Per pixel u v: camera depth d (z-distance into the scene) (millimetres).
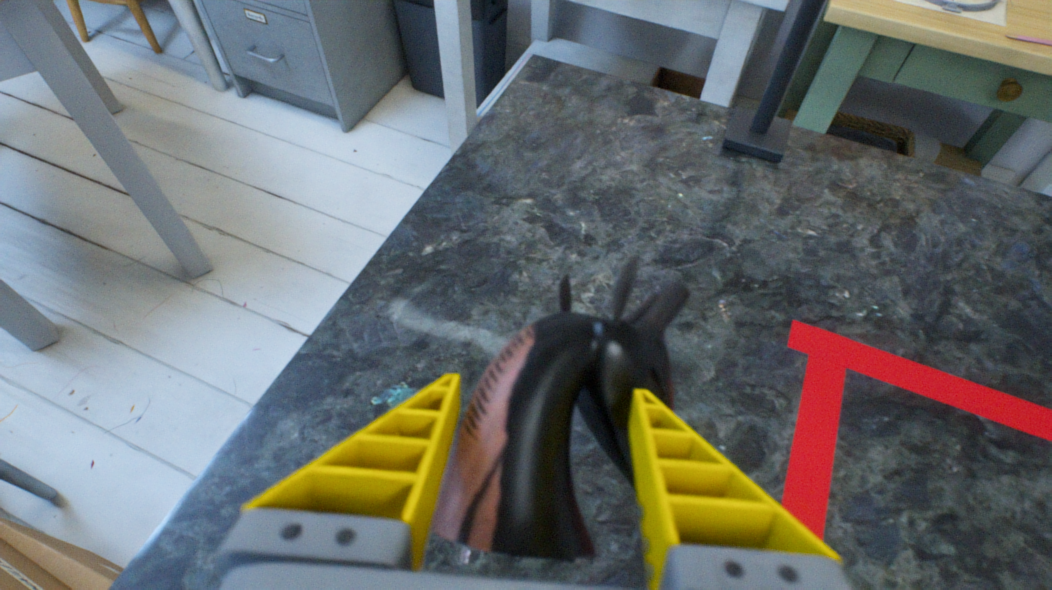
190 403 1252
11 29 917
